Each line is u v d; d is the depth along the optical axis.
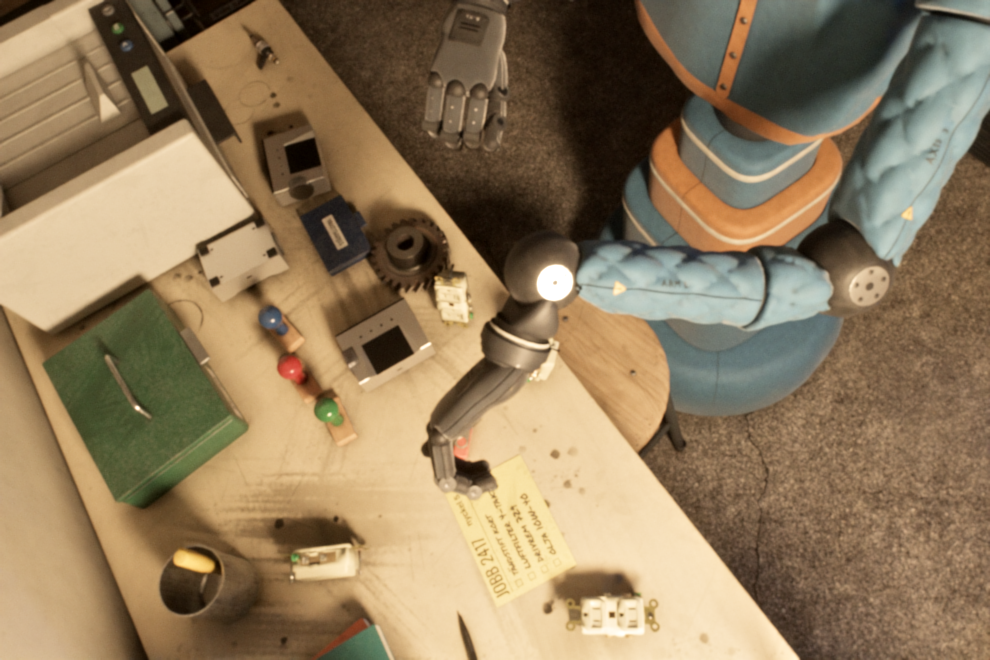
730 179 1.222
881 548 1.571
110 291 1.114
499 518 0.943
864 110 0.928
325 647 0.887
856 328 1.766
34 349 1.125
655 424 1.243
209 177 1.049
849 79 0.852
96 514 1.010
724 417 1.720
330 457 1.002
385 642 0.877
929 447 1.640
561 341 1.321
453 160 2.097
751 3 0.864
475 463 0.763
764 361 1.574
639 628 0.841
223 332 1.098
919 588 1.532
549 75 2.177
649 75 2.134
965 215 1.848
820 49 0.844
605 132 2.074
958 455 1.626
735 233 1.264
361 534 0.957
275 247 1.095
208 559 0.867
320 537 0.961
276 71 1.291
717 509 1.641
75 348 1.043
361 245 1.110
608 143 2.058
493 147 0.793
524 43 2.237
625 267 0.676
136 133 1.052
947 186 1.885
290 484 0.994
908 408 1.678
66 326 1.121
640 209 1.437
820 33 0.824
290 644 0.913
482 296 1.071
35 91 1.108
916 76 0.668
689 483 1.670
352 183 1.178
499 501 0.951
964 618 1.501
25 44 1.111
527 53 2.220
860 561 1.566
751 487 1.651
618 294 0.676
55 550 0.921
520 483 0.957
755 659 0.847
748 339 1.597
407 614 0.911
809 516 1.613
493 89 0.798
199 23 1.875
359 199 1.164
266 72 1.293
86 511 1.049
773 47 0.887
